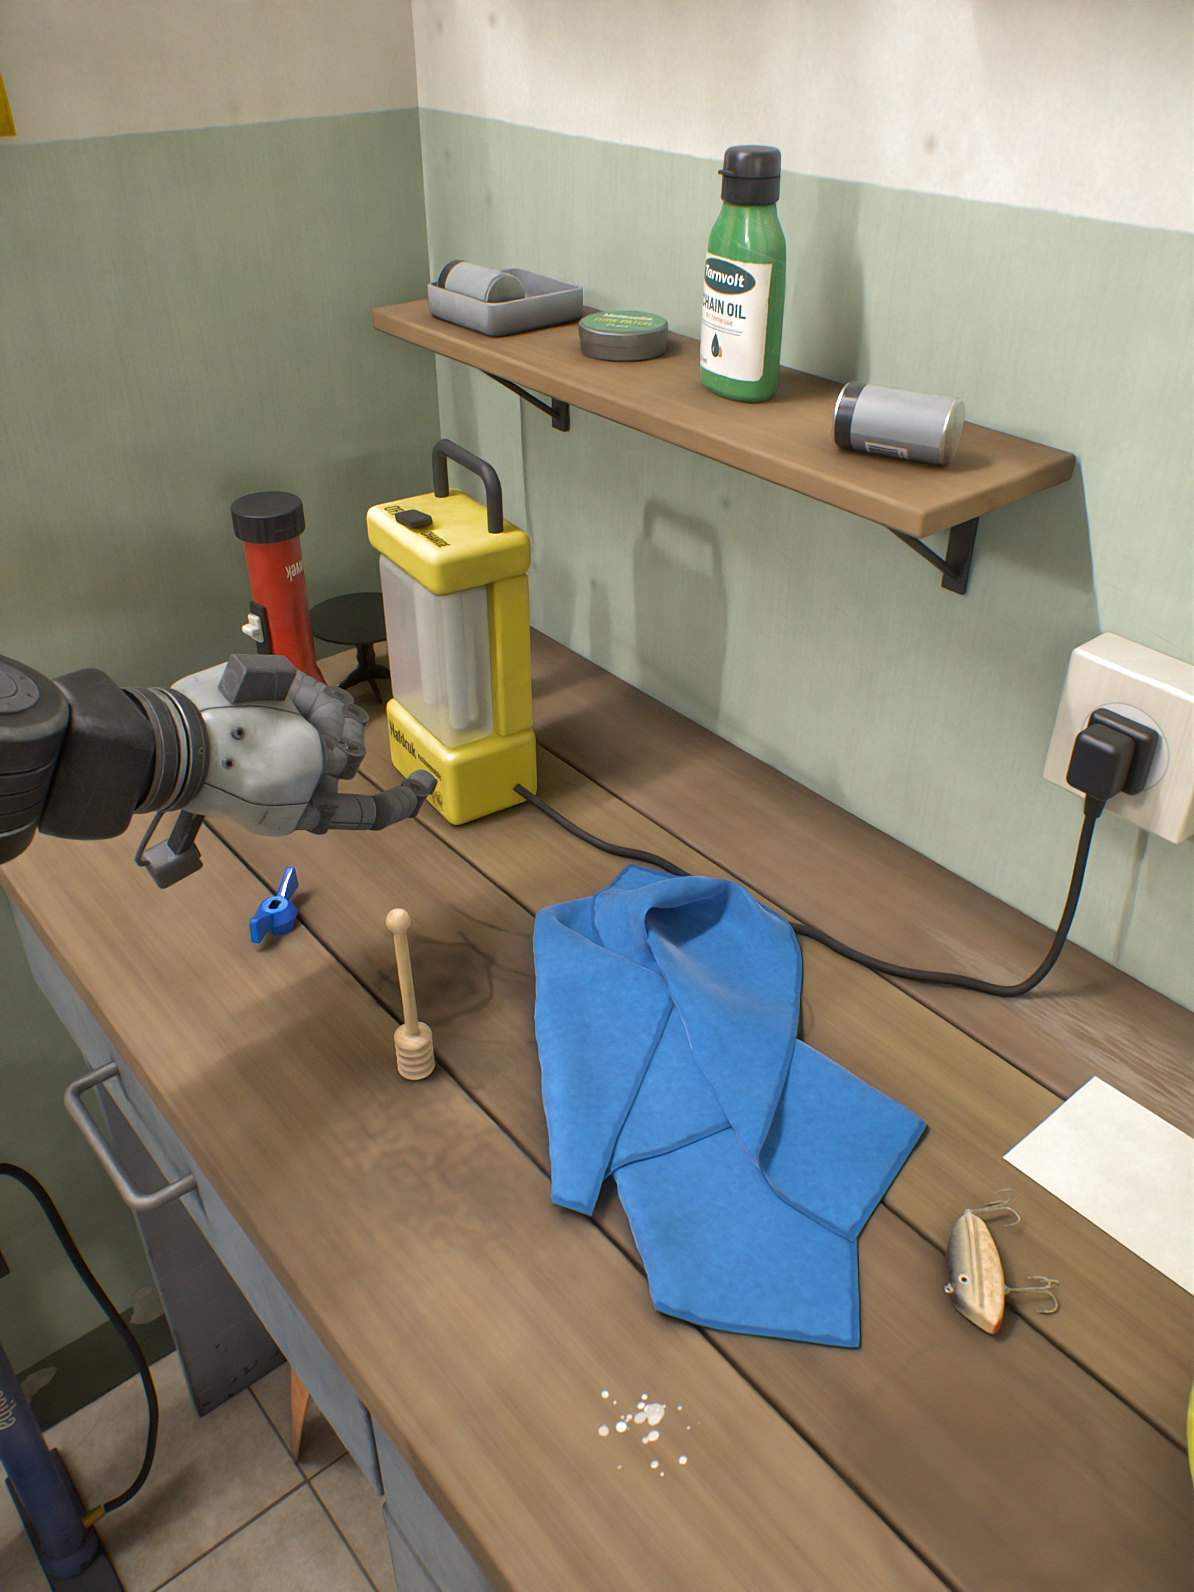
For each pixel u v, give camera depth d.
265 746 0.614
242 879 0.835
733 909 0.788
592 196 0.884
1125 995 0.745
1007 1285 0.586
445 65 0.957
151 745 0.564
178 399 0.981
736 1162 0.640
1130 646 0.675
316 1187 0.631
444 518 0.813
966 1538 0.494
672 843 0.868
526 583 0.815
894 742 0.847
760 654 0.919
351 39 0.945
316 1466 1.354
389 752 0.963
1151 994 0.745
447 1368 0.552
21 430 0.917
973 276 0.679
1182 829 0.662
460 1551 0.581
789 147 0.741
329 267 1.012
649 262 0.864
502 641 0.827
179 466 1.005
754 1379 0.549
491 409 1.072
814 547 0.840
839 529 0.817
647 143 0.827
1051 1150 0.650
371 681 1.028
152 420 0.975
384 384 1.089
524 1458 0.520
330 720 0.653
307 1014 0.732
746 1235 0.605
